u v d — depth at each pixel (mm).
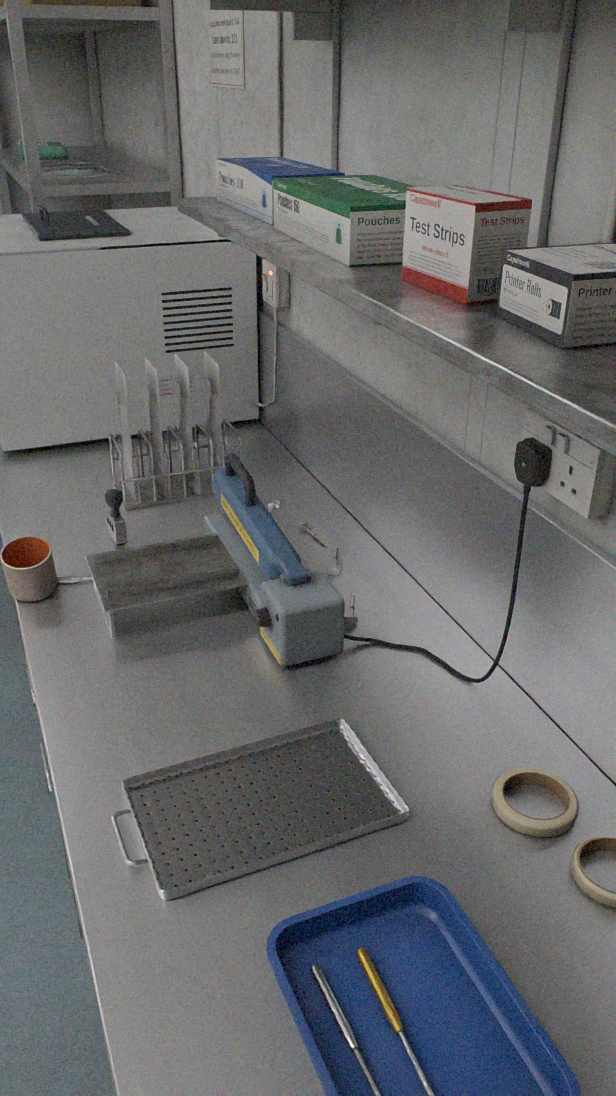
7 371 1903
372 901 913
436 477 1397
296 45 1646
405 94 1313
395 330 907
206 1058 796
